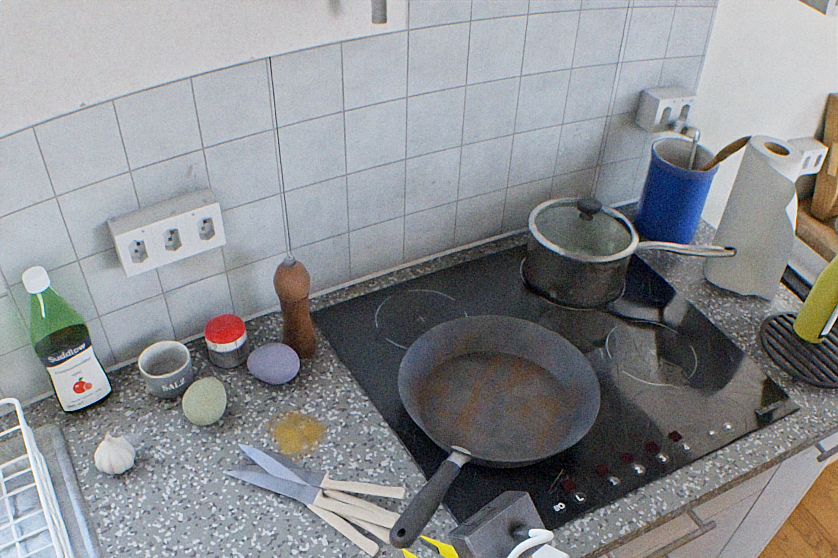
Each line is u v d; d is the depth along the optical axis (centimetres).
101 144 80.5
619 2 94.6
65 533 89.5
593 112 111.1
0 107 43.4
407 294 115.5
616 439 99.2
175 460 98.3
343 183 102.0
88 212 86.8
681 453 97.9
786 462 113.3
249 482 95.2
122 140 81.4
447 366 105.9
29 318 94.2
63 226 86.5
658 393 103.9
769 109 128.3
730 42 109.9
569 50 99.0
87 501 94.9
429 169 106.8
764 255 110.0
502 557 56.0
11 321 93.1
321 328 111.2
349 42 84.5
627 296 115.8
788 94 126.7
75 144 78.8
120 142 81.5
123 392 105.4
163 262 93.3
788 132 136.5
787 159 96.9
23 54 41.2
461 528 56.7
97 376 100.1
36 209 82.8
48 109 45.3
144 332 105.9
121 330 103.6
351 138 96.5
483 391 103.2
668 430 100.1
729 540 132.2
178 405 103.8
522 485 95.0
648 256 122.9
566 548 90.5
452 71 94.4
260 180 95.3
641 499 94.5
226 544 91.1
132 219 88.8
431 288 116.3
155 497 95.1
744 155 101.4
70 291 94.3
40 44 41.2
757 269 113.3
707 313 114.9
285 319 103.0
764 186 99.8
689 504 95.0
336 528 91.5
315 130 93.0
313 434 100.4
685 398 103.5
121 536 91.9
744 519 126.3
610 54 102.5
